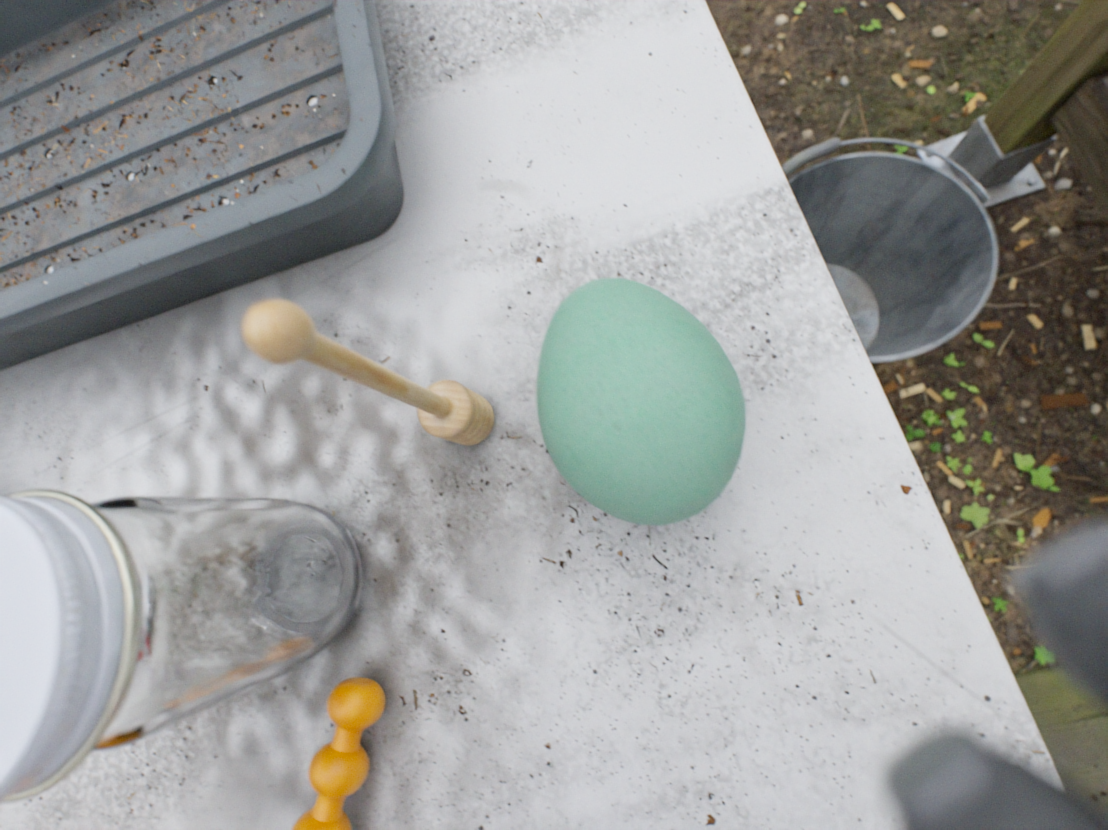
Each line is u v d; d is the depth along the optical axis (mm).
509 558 186
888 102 920
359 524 201
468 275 210
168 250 176
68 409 246
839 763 153
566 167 208
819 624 160
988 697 147
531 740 173
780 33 990
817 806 152
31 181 275
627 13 215
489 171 216
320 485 208
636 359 128
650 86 206
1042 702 724
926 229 710
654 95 205
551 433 142
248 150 244
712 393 128
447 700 182
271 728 195
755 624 164
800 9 988
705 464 128
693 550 172
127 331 246
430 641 187
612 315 137
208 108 255
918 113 906
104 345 248
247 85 252
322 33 250
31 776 95
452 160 221
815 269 179
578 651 175
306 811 186
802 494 168
